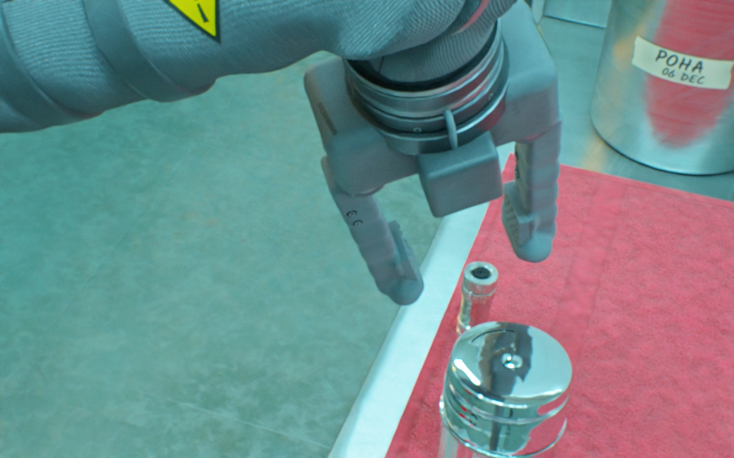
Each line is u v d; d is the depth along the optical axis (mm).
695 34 845
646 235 854
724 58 852
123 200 2234
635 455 706
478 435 593
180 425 1844
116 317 2008
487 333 613
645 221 865
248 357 1956
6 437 1812
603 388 743
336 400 1897
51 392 1881
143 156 2336
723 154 903
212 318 2018
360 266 2133
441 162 523
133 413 1857
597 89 938
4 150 2326
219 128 2417
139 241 2152
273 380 1922
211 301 2048
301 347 1979
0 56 479
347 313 2043
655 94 883
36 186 2251
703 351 772
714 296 811
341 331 2011
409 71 480
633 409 732
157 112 2446
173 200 2242
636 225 861
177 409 1868
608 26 913
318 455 1815
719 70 857
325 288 2086
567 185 892
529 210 643
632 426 722
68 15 468
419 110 505
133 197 2242
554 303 797
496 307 791
